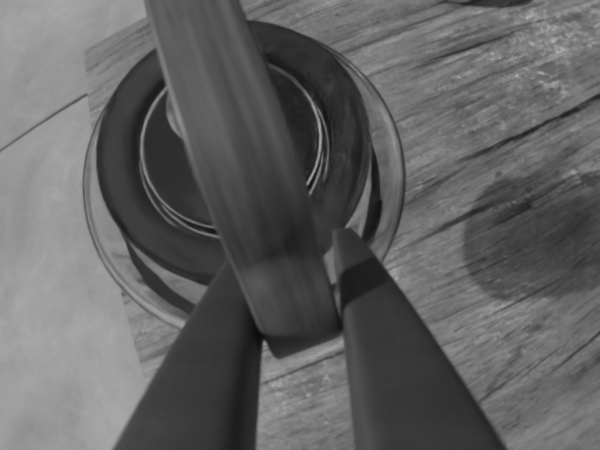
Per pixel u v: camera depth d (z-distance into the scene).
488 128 0.463
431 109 0.481
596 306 0.383
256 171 0.055
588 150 0.435
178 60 0.053
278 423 0.401
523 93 0.470
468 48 0.501
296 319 0.069
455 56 0.499
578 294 0.390
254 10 0.574
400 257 0.434
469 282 0.415
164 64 0.053
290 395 0.408
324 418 0.396
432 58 0.503
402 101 0.489
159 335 0.447
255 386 0.066
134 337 0.451
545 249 0.411
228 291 0.077
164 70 0.053
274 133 0.054
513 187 0.437
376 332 0.065
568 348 0.376
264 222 0.059
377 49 0.519
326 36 0.537
